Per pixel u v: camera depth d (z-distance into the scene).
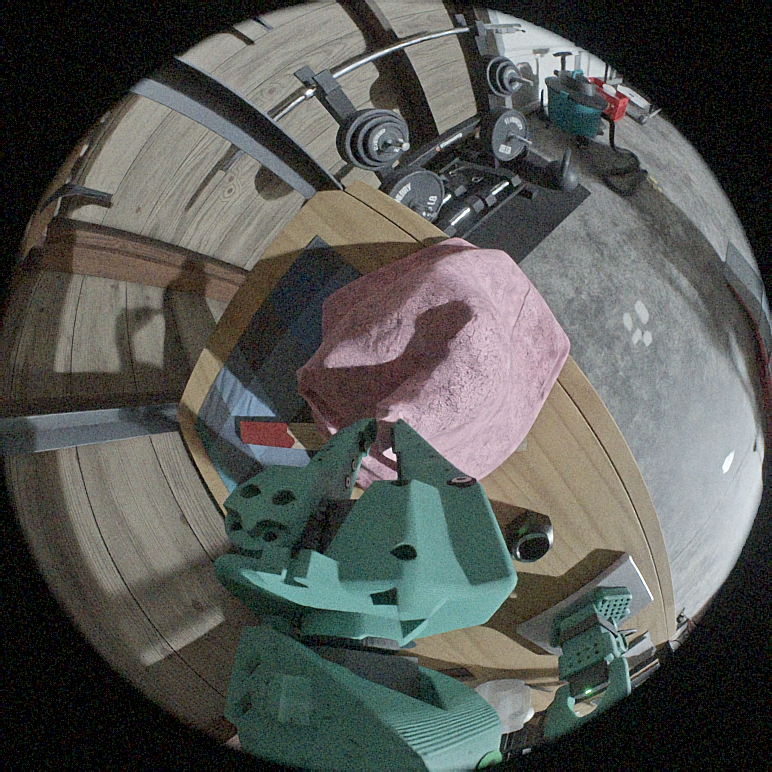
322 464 0.089
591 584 0.150
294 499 0.057
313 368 0.159
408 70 0.416
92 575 0.098
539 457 0.186
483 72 0.284
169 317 0.617
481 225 0.995
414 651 0.228
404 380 0.143
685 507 0.577
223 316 0.307
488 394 0.124
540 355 0.177
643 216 0.638
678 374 0.659
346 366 0.149
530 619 0.176
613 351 0.821
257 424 0.279
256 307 0.282
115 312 0.417
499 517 0.197
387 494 0.055
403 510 0.050
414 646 0.226
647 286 0.709
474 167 0.916
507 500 0.195
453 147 0.965
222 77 0.193
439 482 0.071
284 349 0.266
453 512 0.057
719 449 0.467
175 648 0.125
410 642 0.228
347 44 0.253
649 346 0.736
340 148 0.449
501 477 0.197
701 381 0.574
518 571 0.188
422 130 0.844
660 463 0.704
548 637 0.155
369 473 0.213
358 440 0.111
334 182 0.225
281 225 0.966
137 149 0.221
